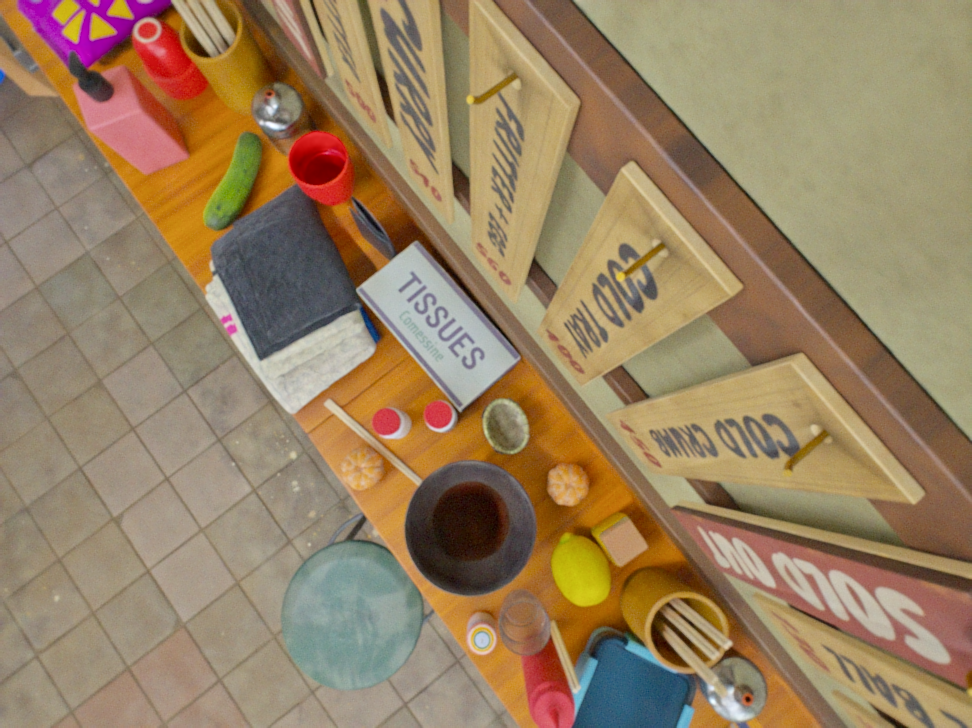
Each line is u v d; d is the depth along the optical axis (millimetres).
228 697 1592
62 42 845
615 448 693
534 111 250
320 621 1058
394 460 786
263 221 786
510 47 232
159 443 1701
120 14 845
